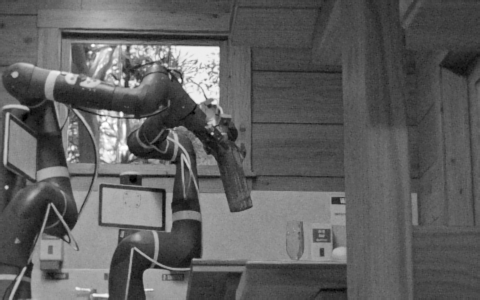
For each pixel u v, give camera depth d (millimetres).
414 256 1141
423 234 1147
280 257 6041
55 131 3804
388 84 1127
